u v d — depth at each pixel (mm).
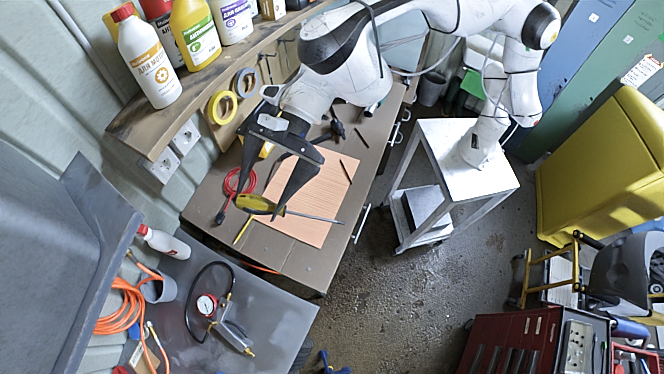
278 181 737
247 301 584
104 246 190
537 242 1476
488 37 1422
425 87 1993
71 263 136
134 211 215
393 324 1278
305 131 402
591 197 930
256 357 506
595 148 952
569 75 935
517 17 247
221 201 707
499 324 857
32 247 93
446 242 1525
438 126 888
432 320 1274
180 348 492
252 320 558
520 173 1812
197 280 599
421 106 2170
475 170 788
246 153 417
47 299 107
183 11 262
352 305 1345
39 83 165
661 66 591
